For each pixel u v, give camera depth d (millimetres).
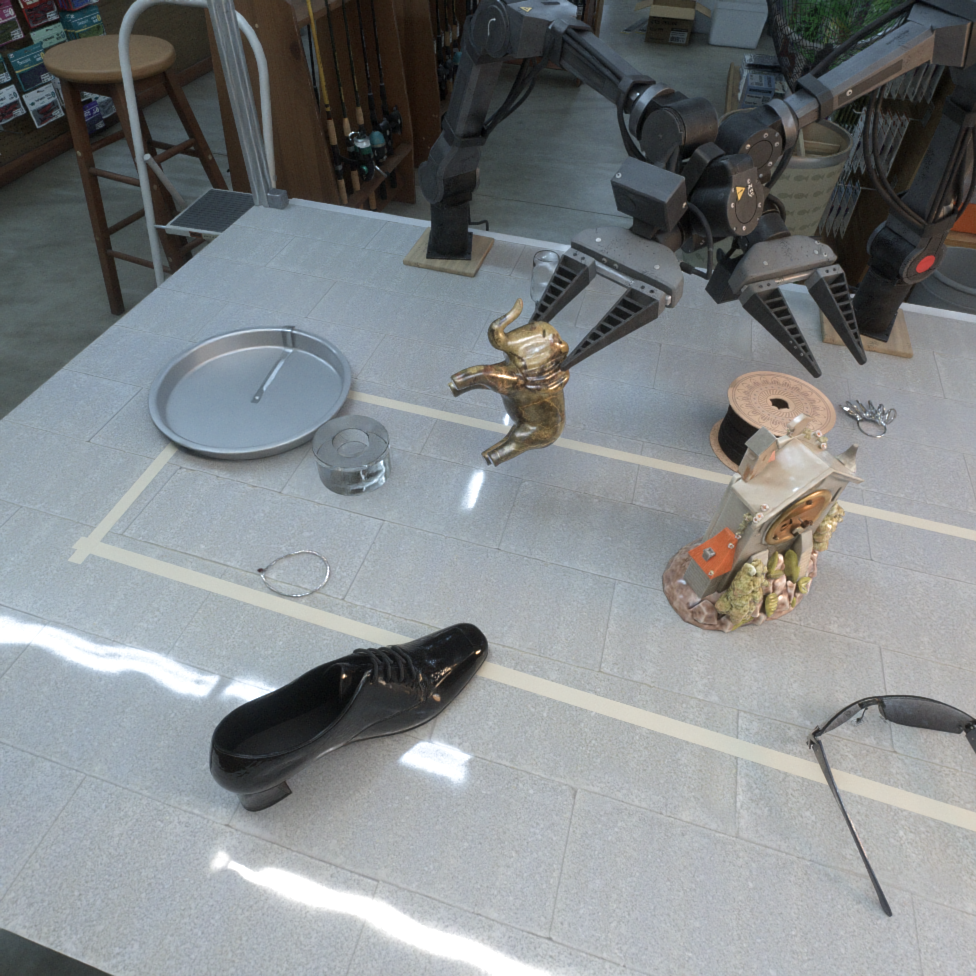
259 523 737
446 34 2914
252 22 1824
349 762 565
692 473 807
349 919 489
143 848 517
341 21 2397
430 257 1112
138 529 727
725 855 525
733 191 636
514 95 848
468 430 848
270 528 733
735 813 546
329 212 1238
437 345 968
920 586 704
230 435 828
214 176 2031
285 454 810
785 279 764
